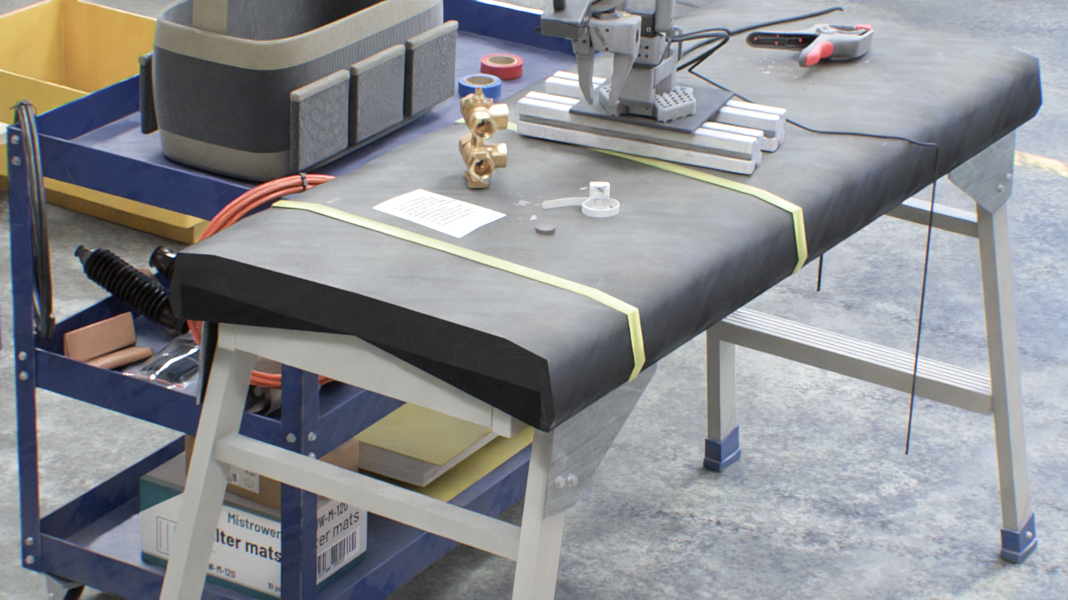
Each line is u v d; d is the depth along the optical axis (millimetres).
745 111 3248
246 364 3023
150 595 3615
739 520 4068
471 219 3012
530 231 2990
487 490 3849
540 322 2776
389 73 3563
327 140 3474
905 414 4419
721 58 3561
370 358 2850
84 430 4248
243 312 2909
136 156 3539
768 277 3072
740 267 3019
